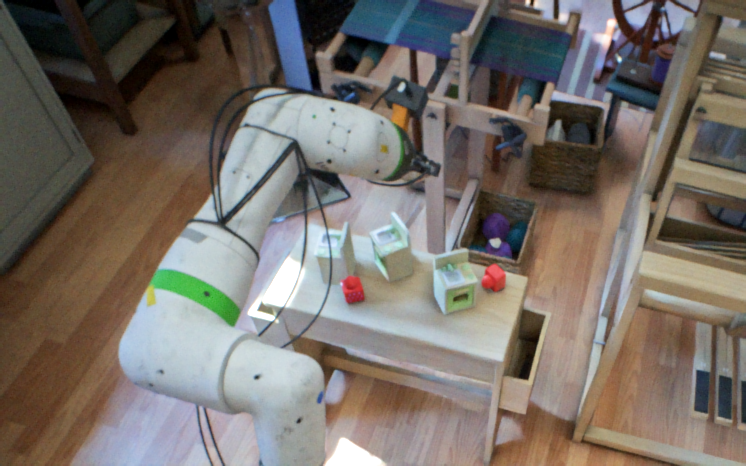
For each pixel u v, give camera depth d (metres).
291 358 0.835
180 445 1.856
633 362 2.168
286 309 1.432
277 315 0.985
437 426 1.972
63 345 1.977
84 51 2.163
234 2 1.781
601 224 2.476
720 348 2.011
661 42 2.855
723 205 1.697
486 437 1.780
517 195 2.507
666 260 1.306
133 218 2.253
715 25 1.318
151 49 2.715
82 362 1.955
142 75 2.628
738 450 2.040
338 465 1.876
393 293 1.470
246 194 0.882
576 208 2.505
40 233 2.179
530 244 2.352
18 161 1.994
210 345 0.815
